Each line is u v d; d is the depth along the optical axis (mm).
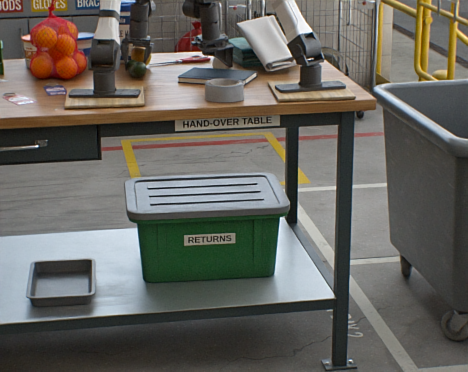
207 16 3296
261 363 3339
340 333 3263
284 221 3864
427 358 3357
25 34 5979
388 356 3373
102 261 3522
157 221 3237
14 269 3467
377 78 6824
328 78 3261
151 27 6639
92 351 3432
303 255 3550
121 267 3471
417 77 12489
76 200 4862
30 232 4475
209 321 3633
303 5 6743
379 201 4795
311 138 5800
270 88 3123
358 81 6958
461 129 3918
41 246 3659
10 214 4692
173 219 3240
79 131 2944
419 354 3383
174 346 3458
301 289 3285
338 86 3067
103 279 3379
